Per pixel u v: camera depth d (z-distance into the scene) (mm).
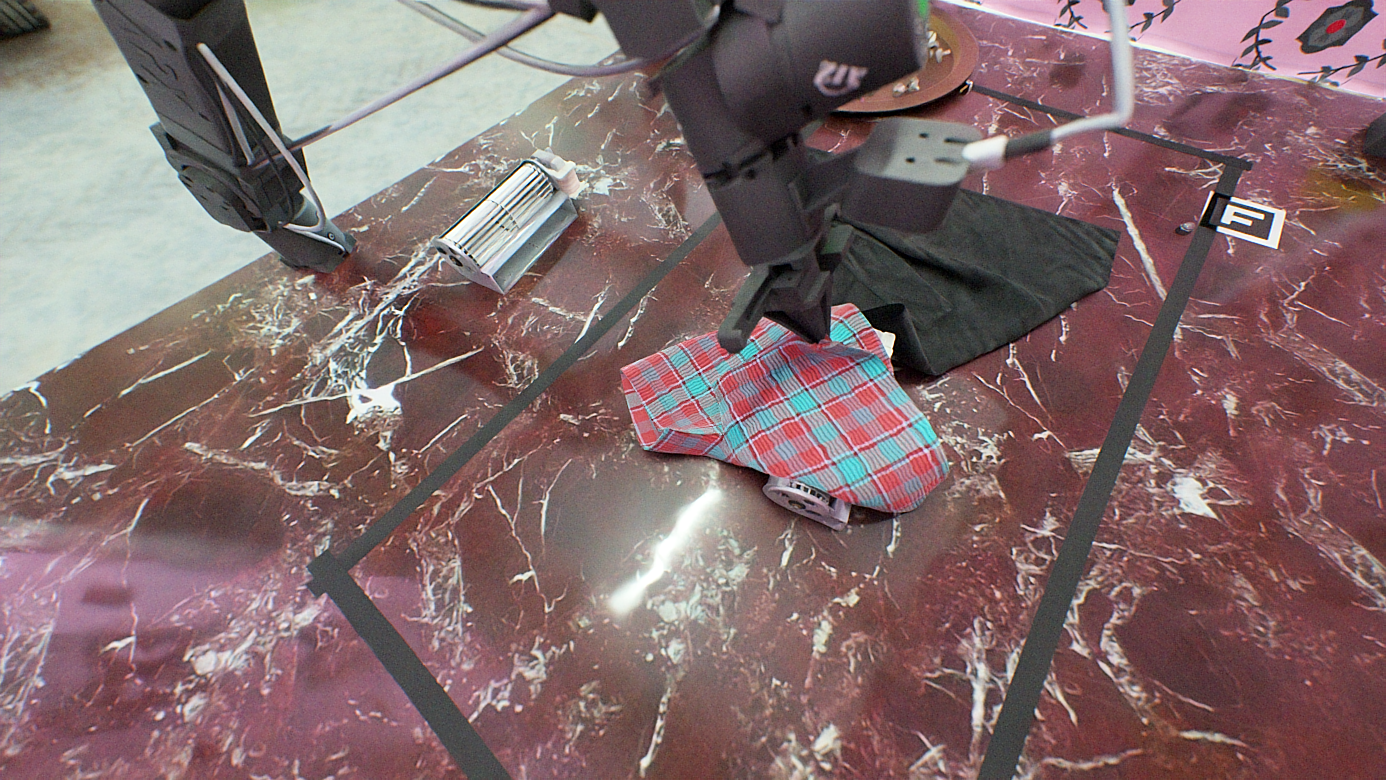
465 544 340
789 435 313
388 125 2084
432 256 491
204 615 323
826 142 579
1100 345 417
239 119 328
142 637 318
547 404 398
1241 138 553
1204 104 588
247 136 344
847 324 361
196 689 302
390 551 340
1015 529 339
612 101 634
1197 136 558
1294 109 576
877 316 376
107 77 2267
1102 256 469
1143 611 313
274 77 2275
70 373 423
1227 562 327
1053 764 274
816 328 298
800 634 307
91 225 1769
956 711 286
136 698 301
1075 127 163
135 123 2087
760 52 170
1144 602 315
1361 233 475
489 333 439
